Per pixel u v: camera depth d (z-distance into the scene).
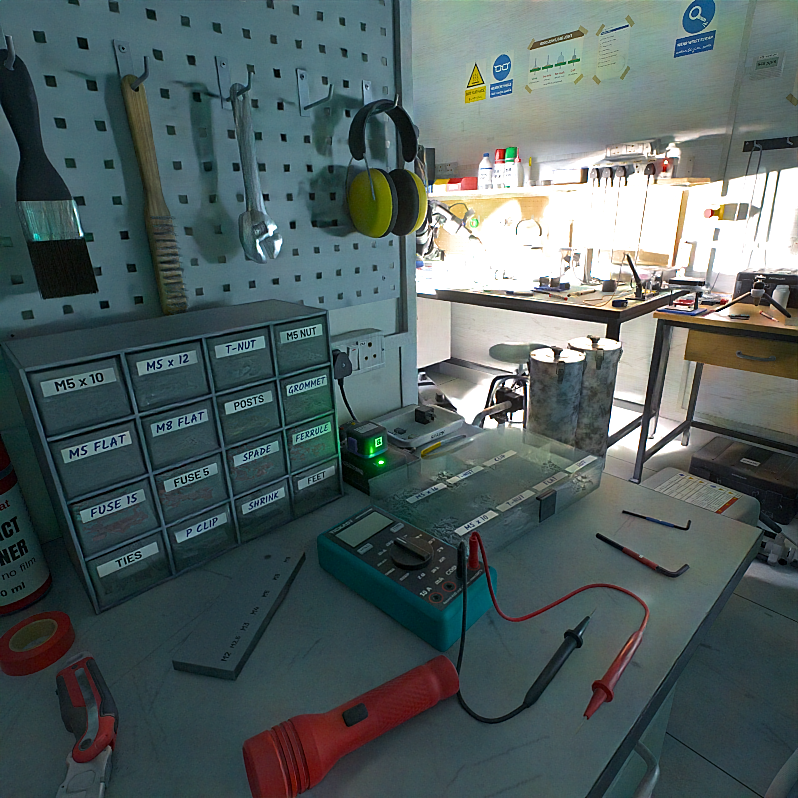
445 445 0.831
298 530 0.625
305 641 0.464
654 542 0.579
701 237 2.224
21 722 0.399
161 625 0.488
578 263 2.465
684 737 1.141
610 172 2.172
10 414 0.571
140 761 0.367
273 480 0.608
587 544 0.580
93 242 0.569
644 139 2.288
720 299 1.957
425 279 2.826
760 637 1.390
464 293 2.391
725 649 1.357
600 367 1.549
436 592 0.455
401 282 0.919
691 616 0.476
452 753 0.365
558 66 2.482
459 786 0.344
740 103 2.001
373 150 0.791
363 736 0.355
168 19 0.565
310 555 0.579
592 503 0.658
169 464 0.518
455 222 2.678
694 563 0.544
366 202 0.733
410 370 0.992
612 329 1.953
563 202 2.631
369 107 0.713
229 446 0.556
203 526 0.559
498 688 0.412
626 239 2.448
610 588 0.513
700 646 1.369
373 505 0.592
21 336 0.545
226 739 0.380
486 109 2.837
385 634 0.468
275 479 0.610
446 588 0.460
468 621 0.460
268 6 0.652
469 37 2.797
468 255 3.013
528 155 2.724
